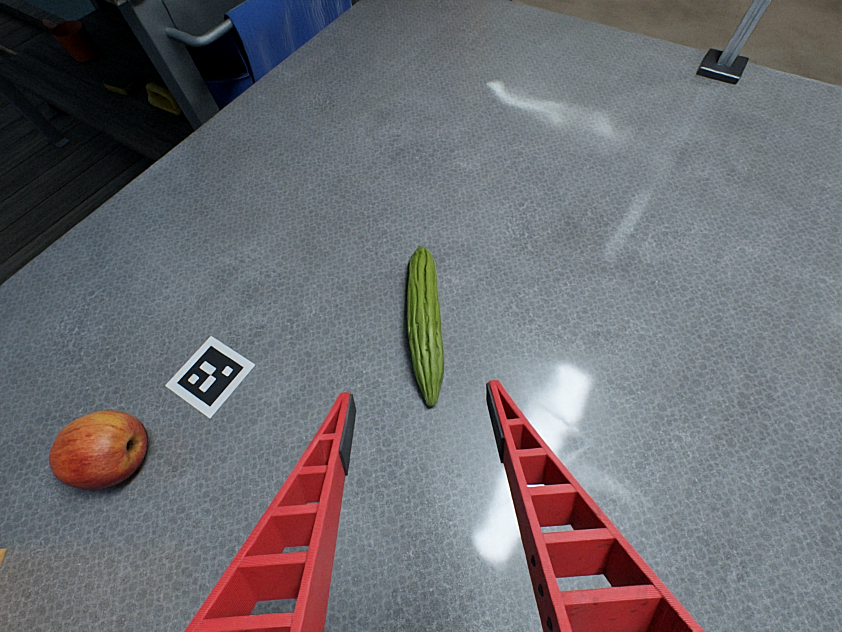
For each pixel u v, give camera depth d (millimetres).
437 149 591
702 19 1997
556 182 551
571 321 453
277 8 721
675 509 363
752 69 646
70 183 1644
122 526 375
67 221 1548
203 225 542
